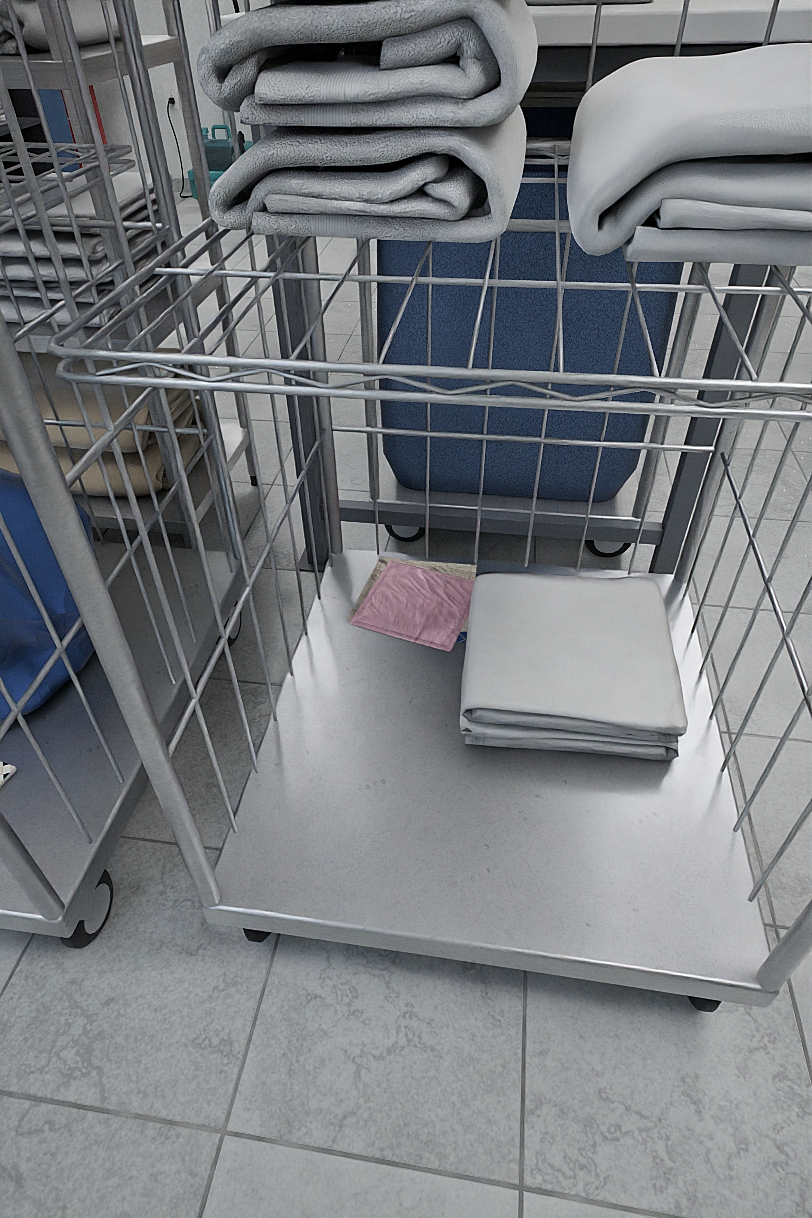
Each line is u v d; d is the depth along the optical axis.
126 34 0.824
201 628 1.187
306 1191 0.775
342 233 0.570
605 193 0.486
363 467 1.879
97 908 0.949
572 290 1.200
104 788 0.958
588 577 1.158
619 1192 0.770
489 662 1.022
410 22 0.482
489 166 0.524
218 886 0.837
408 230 0.560
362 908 0.831
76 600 0.524
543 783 0.953
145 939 0.975
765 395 0.379
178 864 1.055
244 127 3.915
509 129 0.641
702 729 1.016
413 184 0.536
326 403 1.134
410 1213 0.760
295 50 0.586
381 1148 0.801
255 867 0.871
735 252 0.496
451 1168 0.787
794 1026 0.886
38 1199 0.775
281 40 0.500
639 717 0.947
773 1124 0.813
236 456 1.645
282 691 1.081
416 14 0.478
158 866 1.053
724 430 1.066
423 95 0.506
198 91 3.839
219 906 0.836
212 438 1.150
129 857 1.065
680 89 0.559
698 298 0.960
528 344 1.267
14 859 0.739
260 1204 0.767
